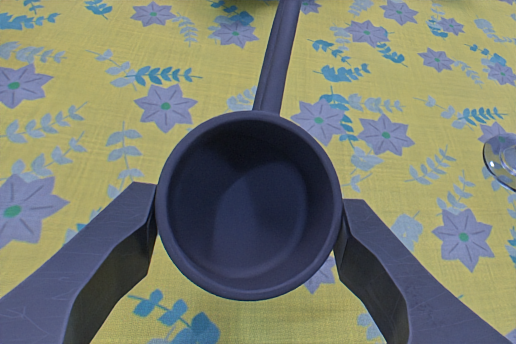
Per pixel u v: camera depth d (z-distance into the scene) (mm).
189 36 339
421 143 338
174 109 277
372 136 326
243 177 181
